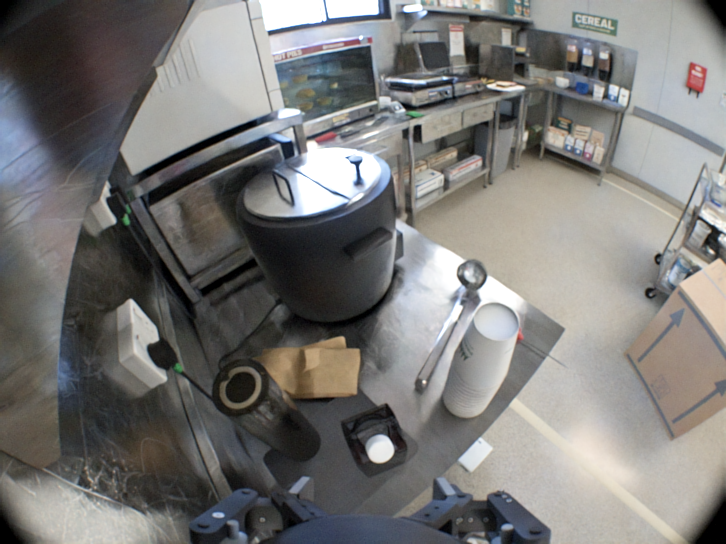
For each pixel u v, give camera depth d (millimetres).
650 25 1399
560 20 2205
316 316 638
